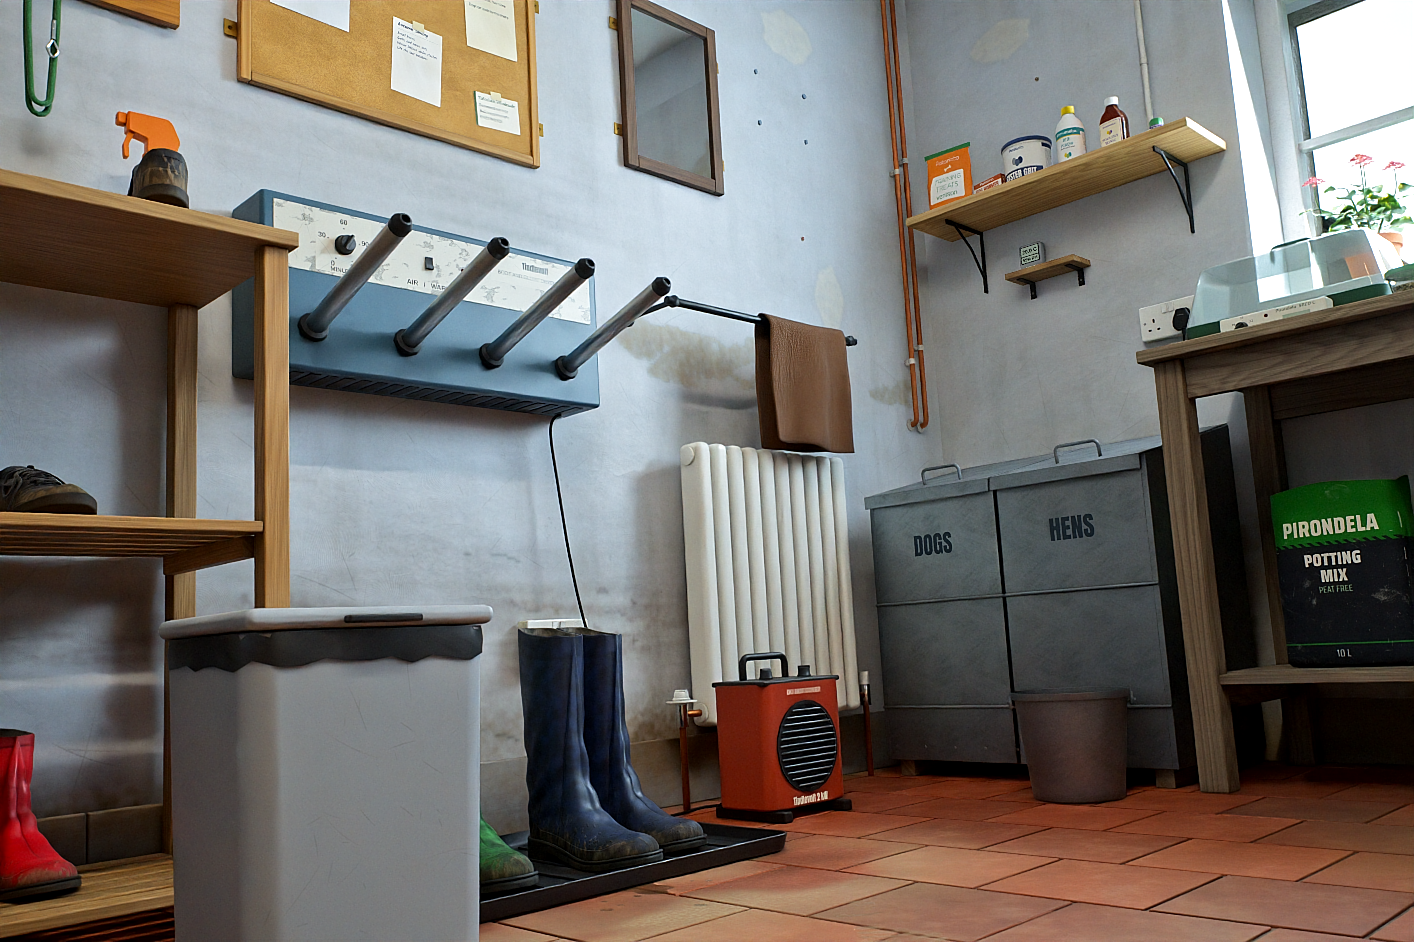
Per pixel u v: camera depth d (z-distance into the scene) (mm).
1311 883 1415
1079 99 3072
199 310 1883
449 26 2293
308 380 1935
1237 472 2723
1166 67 2904
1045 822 1967
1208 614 2220
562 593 2313
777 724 2152
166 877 1500
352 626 1124
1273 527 2379
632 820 1870
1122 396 2937
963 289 3294
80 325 1753
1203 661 2220
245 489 1895
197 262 1636
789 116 3033
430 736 1169
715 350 2721
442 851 1164
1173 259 2860
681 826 1826
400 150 2189
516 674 2211
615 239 2542
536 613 2265
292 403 1973
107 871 1568
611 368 2485
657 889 1592
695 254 2715
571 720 1830
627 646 2411
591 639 1949
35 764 1634
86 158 1795
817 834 1983
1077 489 2437
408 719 1154
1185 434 2271
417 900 1139
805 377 2644
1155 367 2322
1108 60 3014
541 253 2392
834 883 1570
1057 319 3077
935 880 1553
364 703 1124
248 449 1910
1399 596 2171
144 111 1865
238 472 1892
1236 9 2876
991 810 2133
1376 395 2450
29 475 1503
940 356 3340
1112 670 2359
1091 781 2147
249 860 1045
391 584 2054
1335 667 2271
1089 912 1335
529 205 2387
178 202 1511
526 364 2176
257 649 1062
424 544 2109
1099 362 2988
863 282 3161
